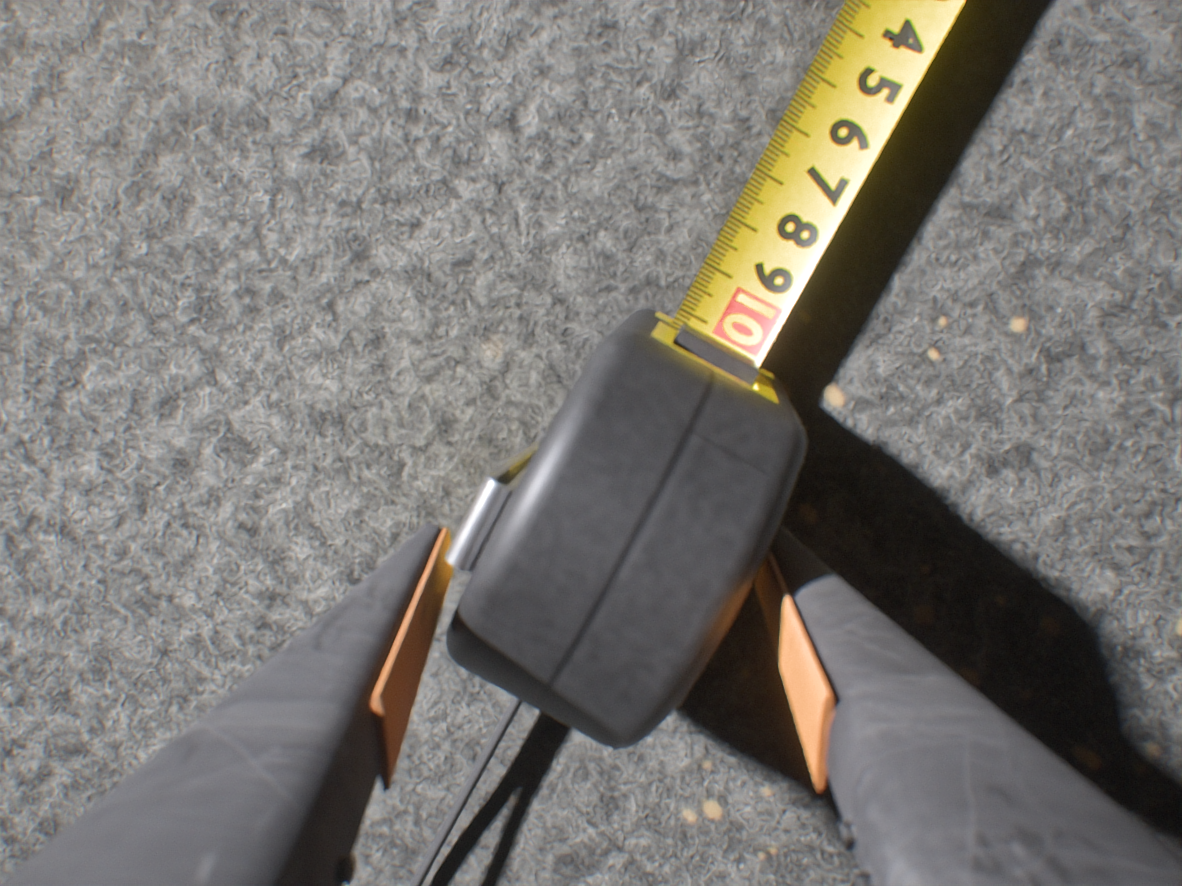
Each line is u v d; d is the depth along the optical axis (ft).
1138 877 0.237
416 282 0.590
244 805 0.266
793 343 0.574
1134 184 0.543
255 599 0.632
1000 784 0.273
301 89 0.578
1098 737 0.592
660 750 0.621
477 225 0.581
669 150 0.564
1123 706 0.588
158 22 0.581
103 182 0.599
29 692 0.658
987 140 0.546
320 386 0.605
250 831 0.257
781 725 0.610
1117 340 0.556
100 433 0.624
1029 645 0.588
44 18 0.587
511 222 0.579
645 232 0.572
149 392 0.617
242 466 0.618
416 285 0.590
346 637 0.360
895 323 0.566
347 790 0.293
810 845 0.621
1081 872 0.239
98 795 0.665
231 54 0.579
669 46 0.555
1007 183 0.549
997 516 0.578
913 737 0.296
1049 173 0.546
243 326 0.604
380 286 0.592
